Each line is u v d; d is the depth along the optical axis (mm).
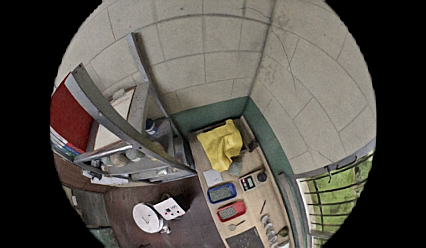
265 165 775
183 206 878
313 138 329
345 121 147
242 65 558
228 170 786
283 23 250
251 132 922
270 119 650
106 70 261
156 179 1040
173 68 445
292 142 480
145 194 1259
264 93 636
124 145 235
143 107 317
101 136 238
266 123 706
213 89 663
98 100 99
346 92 121
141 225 555
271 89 557
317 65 215
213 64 503
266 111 672
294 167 473
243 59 521
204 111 831
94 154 197
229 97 784
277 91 513
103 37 132
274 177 700
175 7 198
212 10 250
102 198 895
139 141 233
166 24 251
